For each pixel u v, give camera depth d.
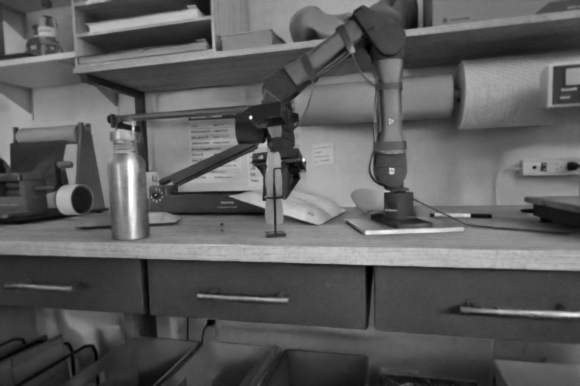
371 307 1.412
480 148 1.283
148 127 1.574
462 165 1.300
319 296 0.685
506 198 1.276
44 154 1.322
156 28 1.171
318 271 0.682
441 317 0.638
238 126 0.834
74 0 1.220
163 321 1.629
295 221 0.993
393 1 1.137
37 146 1.334
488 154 1.279
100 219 0.971
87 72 1.224
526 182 1.258
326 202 1.110
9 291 0.856
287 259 0.659
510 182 1.269
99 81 1.290
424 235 0.721
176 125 1.543
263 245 0.670
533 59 1.003
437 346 1.366
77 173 1.319
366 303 0.669
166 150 1.563
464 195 1.306
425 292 0.641
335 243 0.666
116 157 0.758
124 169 0.755
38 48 1.480
